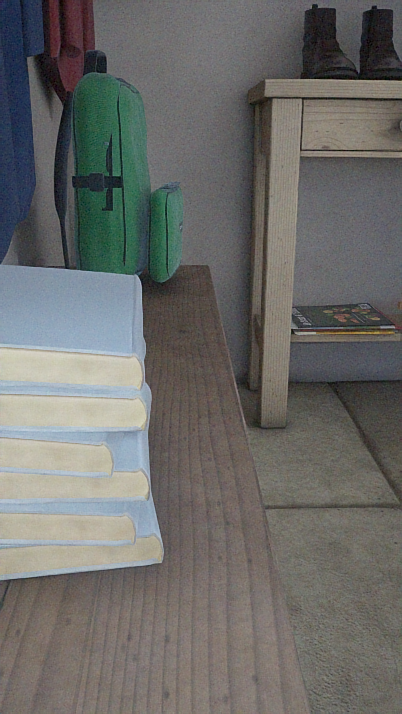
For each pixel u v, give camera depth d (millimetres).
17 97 891
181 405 720
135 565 449
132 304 511
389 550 1197
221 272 1908
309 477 1453
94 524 425
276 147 1454
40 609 408
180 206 1247
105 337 422
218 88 1735
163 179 1813
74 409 404
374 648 964
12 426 402
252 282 1836
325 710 856
